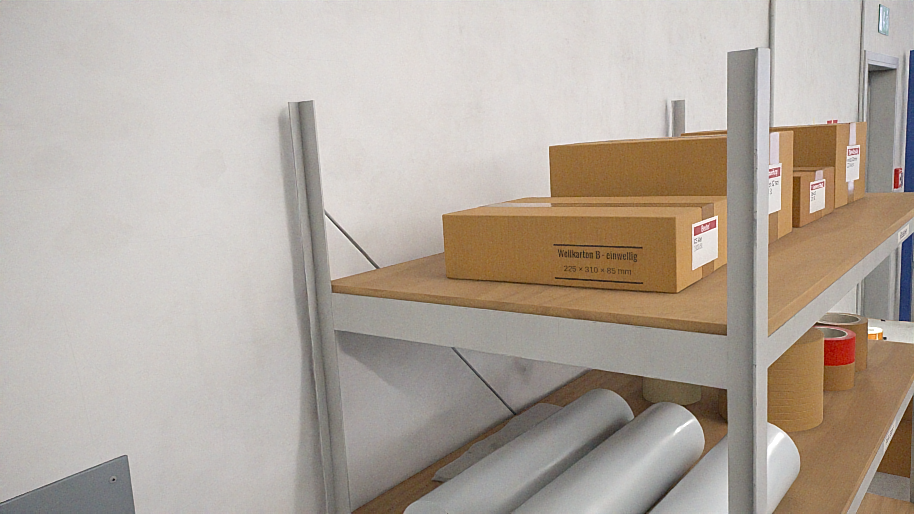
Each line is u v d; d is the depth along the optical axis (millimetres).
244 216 953
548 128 1522
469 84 1307
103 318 817
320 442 1048
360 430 1139
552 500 881
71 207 784
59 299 780
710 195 1065
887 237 1200
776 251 1054
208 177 909
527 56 1447
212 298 923
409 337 934
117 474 833
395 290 945
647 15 1861
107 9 804
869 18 4007
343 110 1077
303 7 1010
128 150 829
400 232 1187
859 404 1388
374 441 1165
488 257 961
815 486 1093
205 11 895
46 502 775
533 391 1530
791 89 2915
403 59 1171
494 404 1421
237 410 961
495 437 1310
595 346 777
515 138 1430
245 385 968
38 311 764
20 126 742
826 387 1464
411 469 1239
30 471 767
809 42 3084
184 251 889
